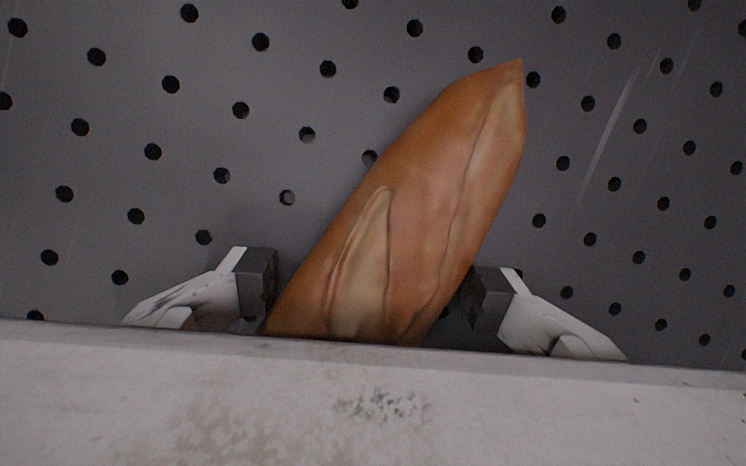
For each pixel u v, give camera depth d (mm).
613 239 130
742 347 143
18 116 105
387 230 89
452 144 86
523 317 91
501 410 50
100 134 107
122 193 111
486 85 88
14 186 108
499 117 87
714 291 138
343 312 91
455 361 58
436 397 51
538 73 117
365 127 115
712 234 133
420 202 87
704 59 122
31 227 110
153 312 72
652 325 137
